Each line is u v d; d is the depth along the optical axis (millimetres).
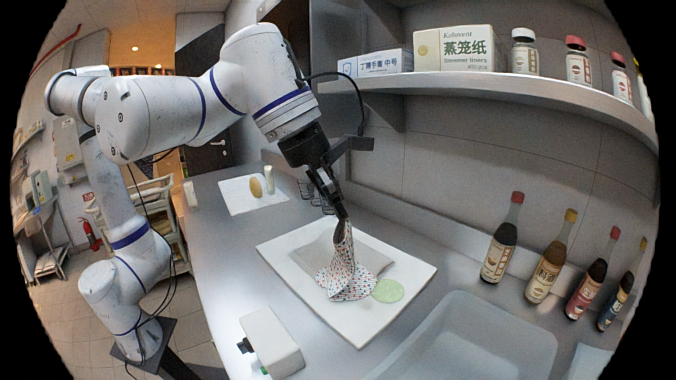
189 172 2376
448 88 337
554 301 351
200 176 1485
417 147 697
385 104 632
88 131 348
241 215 915
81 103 168
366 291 488
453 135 586
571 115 305
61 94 167
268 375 305
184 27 1879
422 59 386
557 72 301
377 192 866
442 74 329
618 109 105
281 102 279
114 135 152
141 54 2568
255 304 475
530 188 436
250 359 334
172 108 199
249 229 808
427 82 357
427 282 514
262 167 1631
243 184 1276
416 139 692
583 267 312
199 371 827
